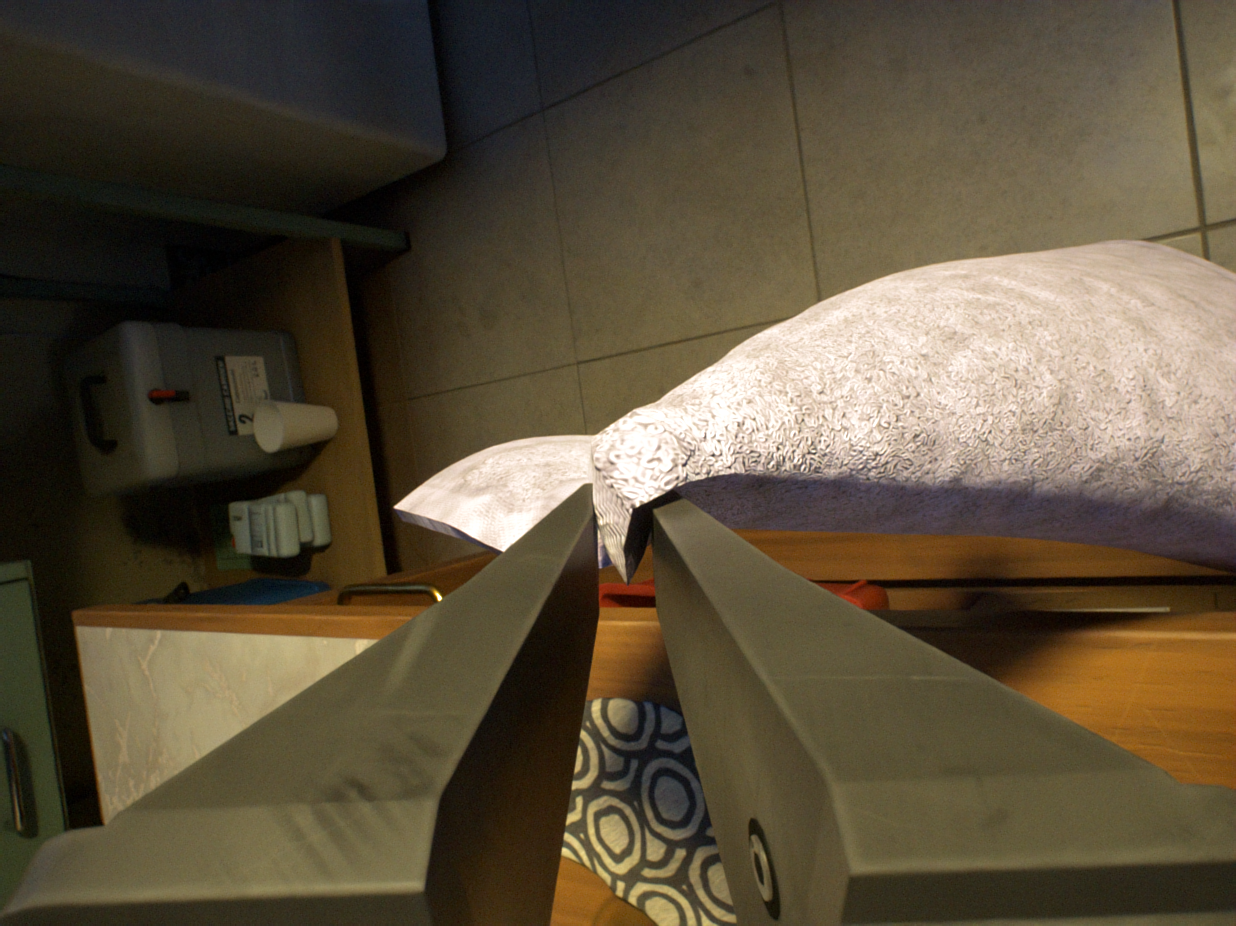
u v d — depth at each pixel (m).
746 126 1.112
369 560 1.395
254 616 0.499
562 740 0.096
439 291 1.479
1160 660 0.230
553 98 1.294
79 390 1.338
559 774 0.095
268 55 1.125
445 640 0.077
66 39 0.921
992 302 0.184
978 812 0.051
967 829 0.050
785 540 0.963
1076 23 0.884
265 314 1.505
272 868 0.051
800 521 0.155
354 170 1.389
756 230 1.117
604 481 0.110
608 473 0.110
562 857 0.369
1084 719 0.243
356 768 0.058
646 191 1.212
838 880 0.052
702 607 0.086
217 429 1.312
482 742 0.064
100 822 1.552
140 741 0.598
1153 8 0.844
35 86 0.987
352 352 1.387
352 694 0.068
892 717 0.060
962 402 0.154
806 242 1.078
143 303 1.646
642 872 0.333
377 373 1.598
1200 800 0.051
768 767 0.068
